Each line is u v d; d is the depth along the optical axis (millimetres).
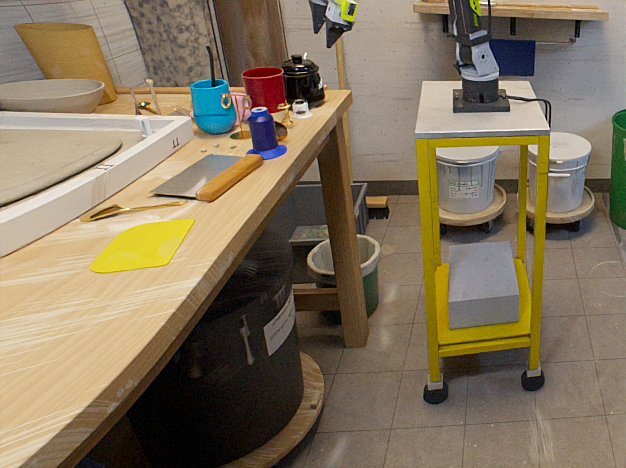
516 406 1510
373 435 1401
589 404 1530
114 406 554
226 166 952
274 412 1262
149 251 730
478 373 1609
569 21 2296
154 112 1176
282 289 1210
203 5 1453
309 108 1261
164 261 712
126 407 638
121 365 561
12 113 1023
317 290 1605
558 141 2284
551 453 1384
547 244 2239
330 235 1497
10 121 1016
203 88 1041
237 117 1148
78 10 1280
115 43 1380
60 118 1019
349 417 1446
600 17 2115
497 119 1252
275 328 1199
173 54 1442
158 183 903
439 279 1665
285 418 1305
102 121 1027
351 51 2241
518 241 1753
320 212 2251
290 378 1297
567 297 1941
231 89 1316
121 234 762
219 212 833
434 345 1410
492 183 2233
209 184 872
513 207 2500
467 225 2152
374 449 1364
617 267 2122
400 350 1675
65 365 565
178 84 1465
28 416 522
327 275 1648
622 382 1608
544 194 1287
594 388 1582
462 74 1296
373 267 1731
